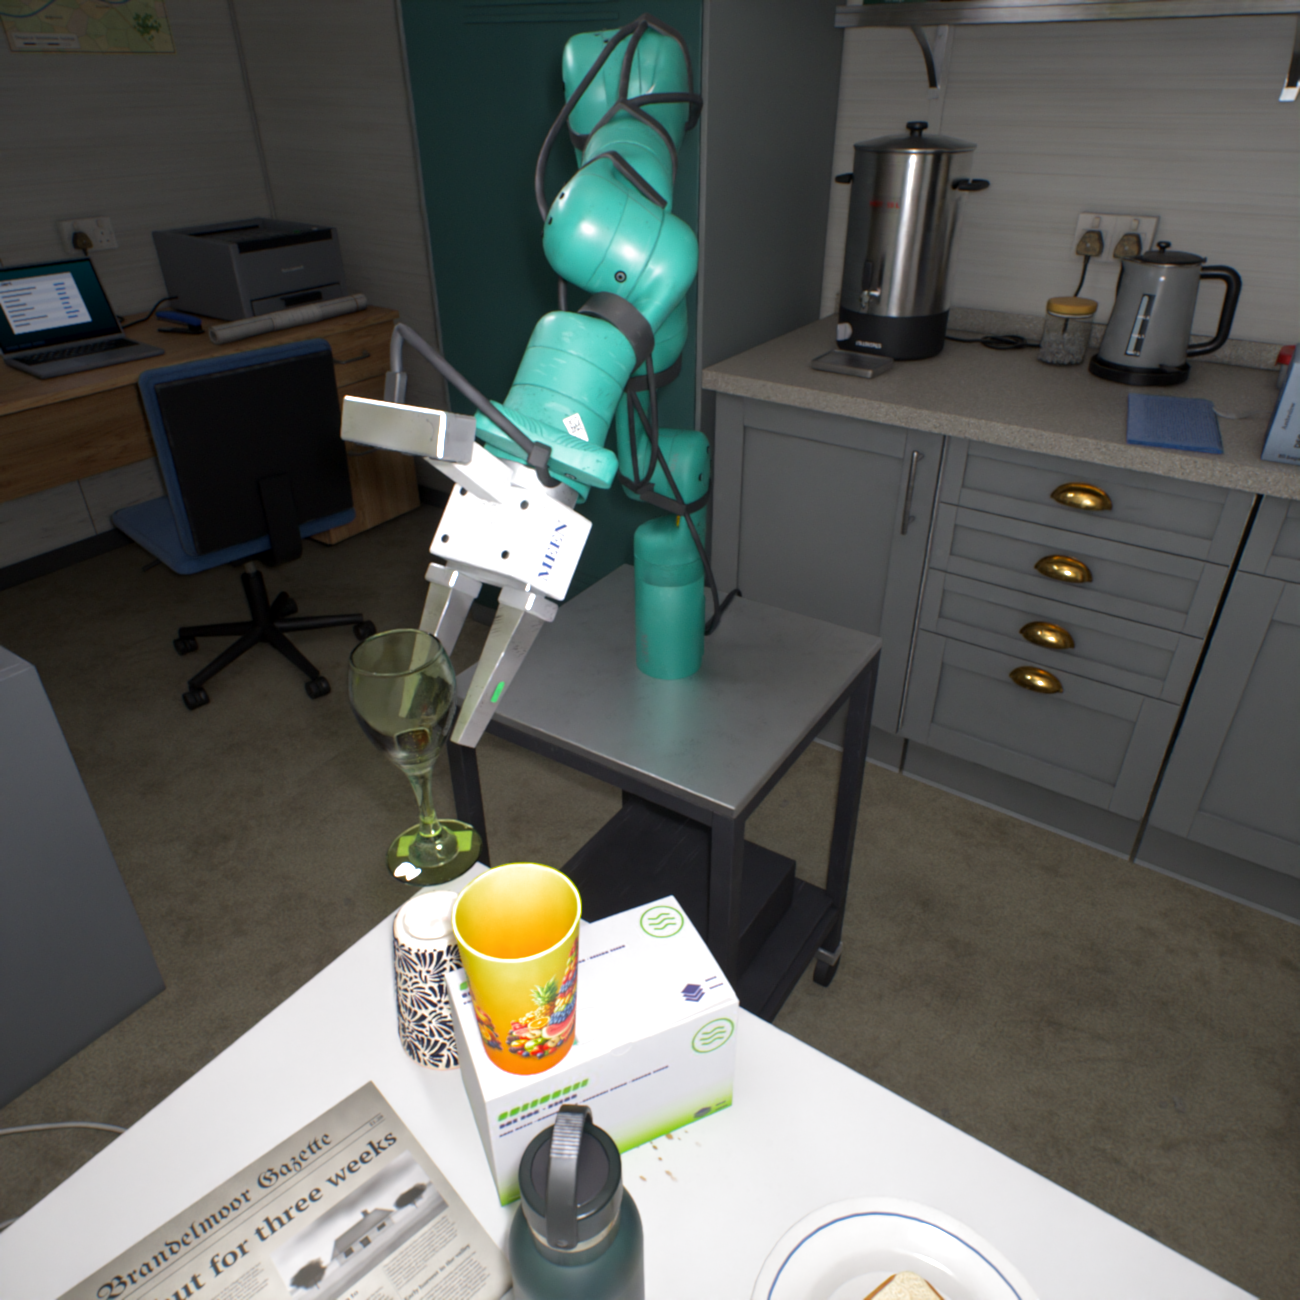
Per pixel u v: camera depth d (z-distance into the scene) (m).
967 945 1.841
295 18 3.004
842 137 2.223
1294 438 1.486
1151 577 1.697
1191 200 1.902
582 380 0.616
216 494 2.165
